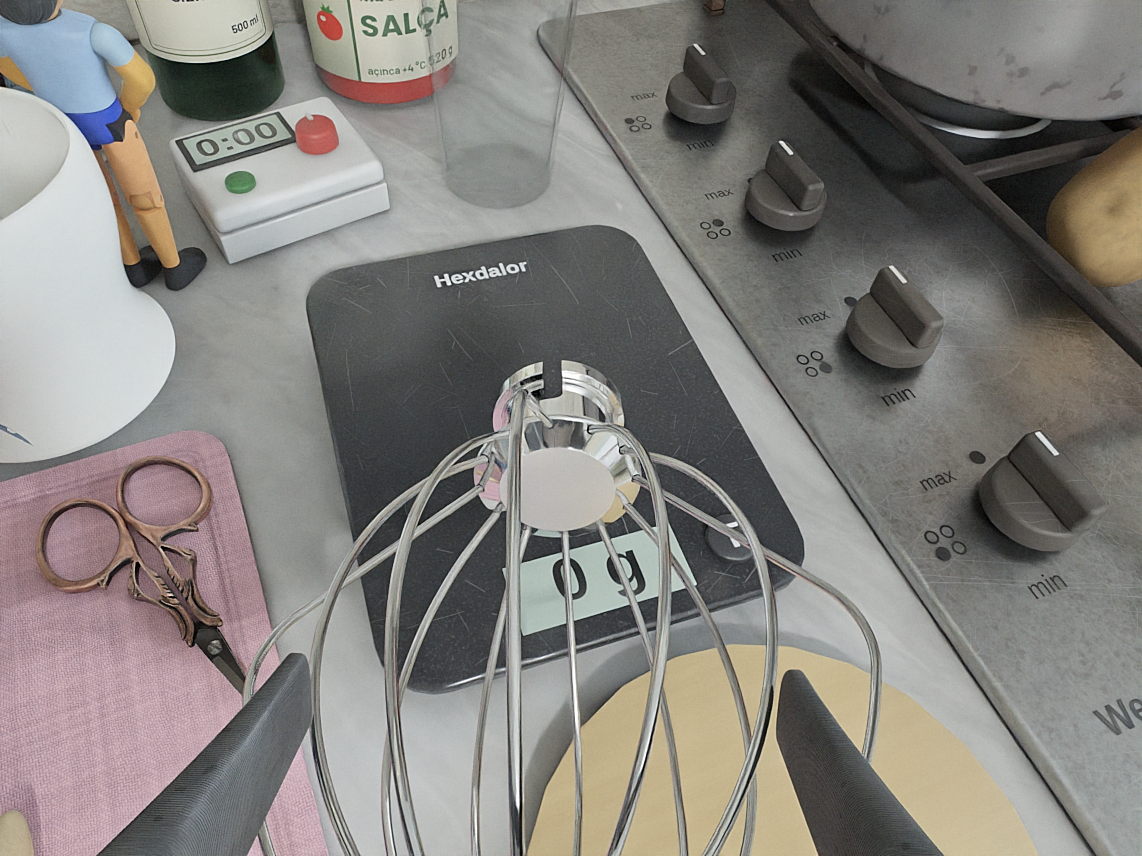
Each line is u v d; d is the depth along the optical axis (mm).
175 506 293
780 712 127
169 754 244
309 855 230
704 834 233
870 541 307
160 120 435
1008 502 293
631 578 272
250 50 416
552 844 229
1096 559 299
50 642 261
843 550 304
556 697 265
